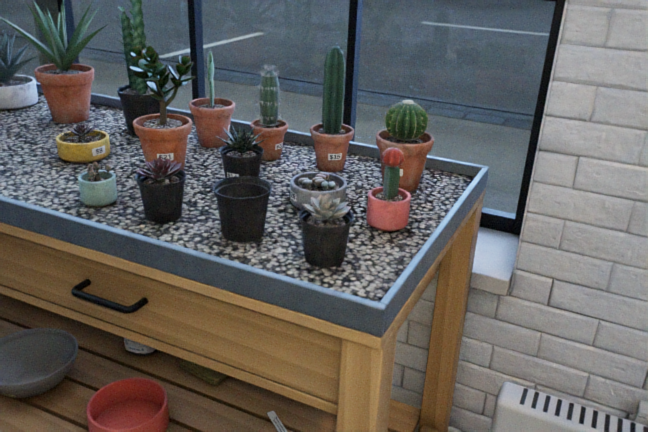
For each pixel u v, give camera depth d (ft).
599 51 3.765
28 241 3.633
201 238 3.279
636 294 4.189
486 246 4.902
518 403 3.781
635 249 4.084
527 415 3.743
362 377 2.831
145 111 4.651
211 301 3.168
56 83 4.754
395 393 5.373
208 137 4.535
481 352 4.859
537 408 3.748
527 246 4.393
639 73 3.715
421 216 3.637
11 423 4.741
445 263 4.378
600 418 3.698
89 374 5.262
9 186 3.794
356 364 2.819
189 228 3.379
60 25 4.717
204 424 4.791
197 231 3.350
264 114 4.275
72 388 5.102
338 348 2.917
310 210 2.985
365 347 2.762
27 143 4.500
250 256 3.123
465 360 4.949
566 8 3.762
